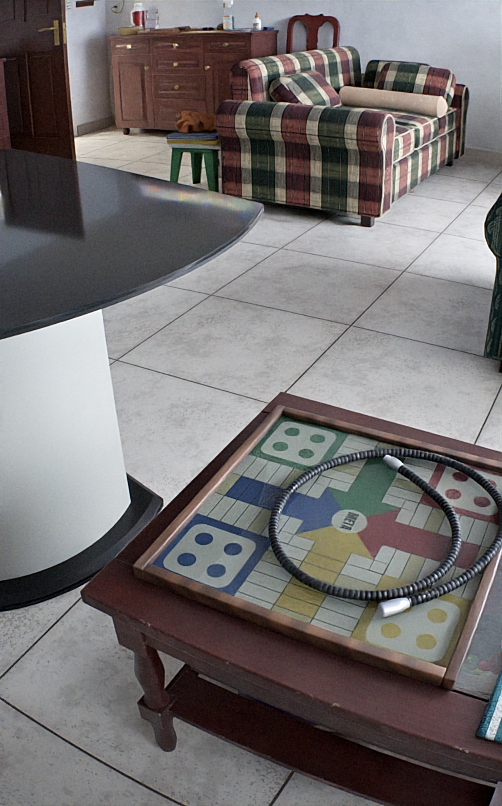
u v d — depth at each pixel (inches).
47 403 50.68
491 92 170.13
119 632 36.05
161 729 41.33
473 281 109.68
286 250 121.65
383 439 43.55
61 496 54.93
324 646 30.67
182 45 190.41
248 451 42.82
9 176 58.21
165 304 103.57
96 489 58.06
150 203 48.34
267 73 133.74
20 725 44.56
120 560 36.12
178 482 68.54
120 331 96.43
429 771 35.71
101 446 57.35
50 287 36.04
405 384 83.26
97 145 205.77
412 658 29.18
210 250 39.87
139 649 35.92
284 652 30.79
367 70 166.53
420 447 42.55
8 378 47.56
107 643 51.64
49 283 36.51
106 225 44.48
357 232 129.52
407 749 29.39
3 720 44.79
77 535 57.78
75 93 214.94
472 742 25.97
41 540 55.35
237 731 38.87
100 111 228.22
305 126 124.00
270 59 136.01
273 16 188.23
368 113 119.29
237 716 39.82
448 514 36.97
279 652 30.80
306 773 36.27
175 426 76.72
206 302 103.81
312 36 183.74
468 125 178.16
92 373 54.06
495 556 34.30
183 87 197.56
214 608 33.04
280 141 129.57
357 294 105.41
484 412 77.82
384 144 120.60
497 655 33.68
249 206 47.02
